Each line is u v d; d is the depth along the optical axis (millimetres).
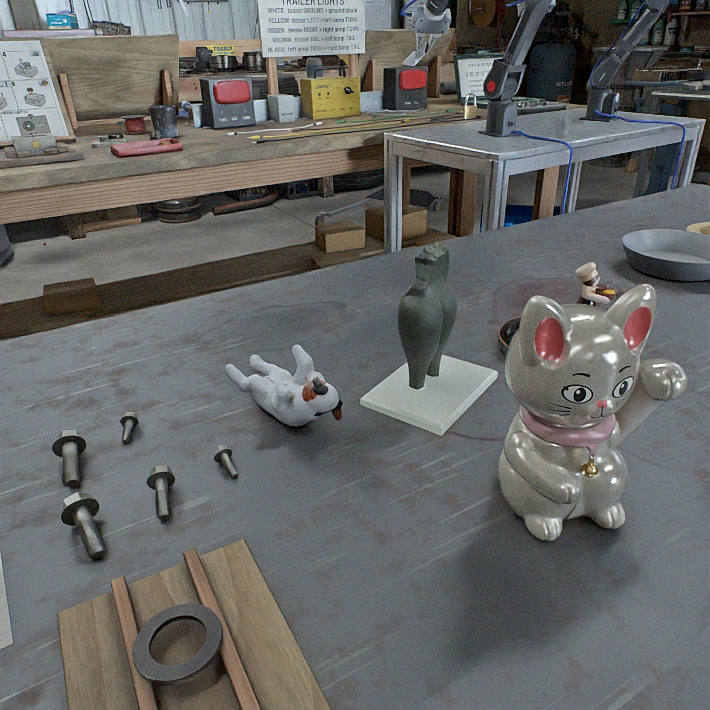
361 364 532
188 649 278
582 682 269
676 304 631
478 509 367
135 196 1563
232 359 546
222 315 633
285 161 1741
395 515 364
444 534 350
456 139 1564
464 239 845
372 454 418
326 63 4281
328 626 297
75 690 262
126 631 279
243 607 298
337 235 2748
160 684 255
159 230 3918
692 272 668
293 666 269
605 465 340
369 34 2353
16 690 271
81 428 454
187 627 288
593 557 332
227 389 499
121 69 2031
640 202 1002
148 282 2486
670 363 331
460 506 370
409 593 313
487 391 487
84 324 621
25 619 305
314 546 344
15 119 1674
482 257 776
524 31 1454
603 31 5607
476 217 4021
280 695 257
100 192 1515
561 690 266
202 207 4425
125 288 2432
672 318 601
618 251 785
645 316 310
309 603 309
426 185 4896
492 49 4841
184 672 257
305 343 571
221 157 1569
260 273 2550
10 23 3854
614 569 324
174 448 429
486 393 485
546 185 2405
